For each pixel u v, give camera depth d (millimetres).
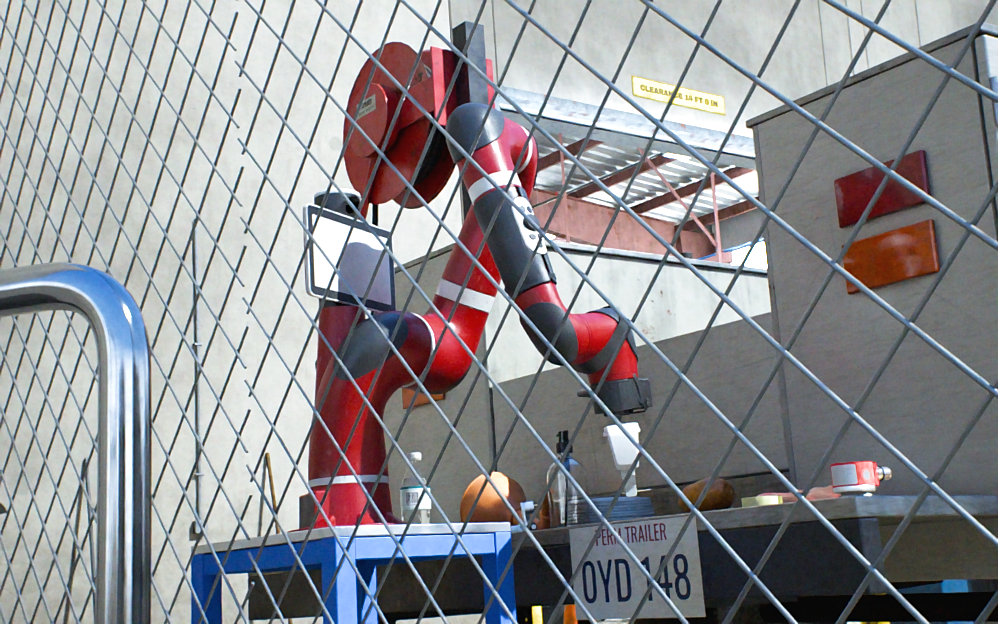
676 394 2671
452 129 2286
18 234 8720
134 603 816
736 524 1978
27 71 8986
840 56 14341
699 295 3661
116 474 828
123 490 827
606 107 12126
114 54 9374
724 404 2566
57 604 8396
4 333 8539
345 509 2224
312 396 9726
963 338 2163
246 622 1294
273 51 10141
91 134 9151
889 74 2318
